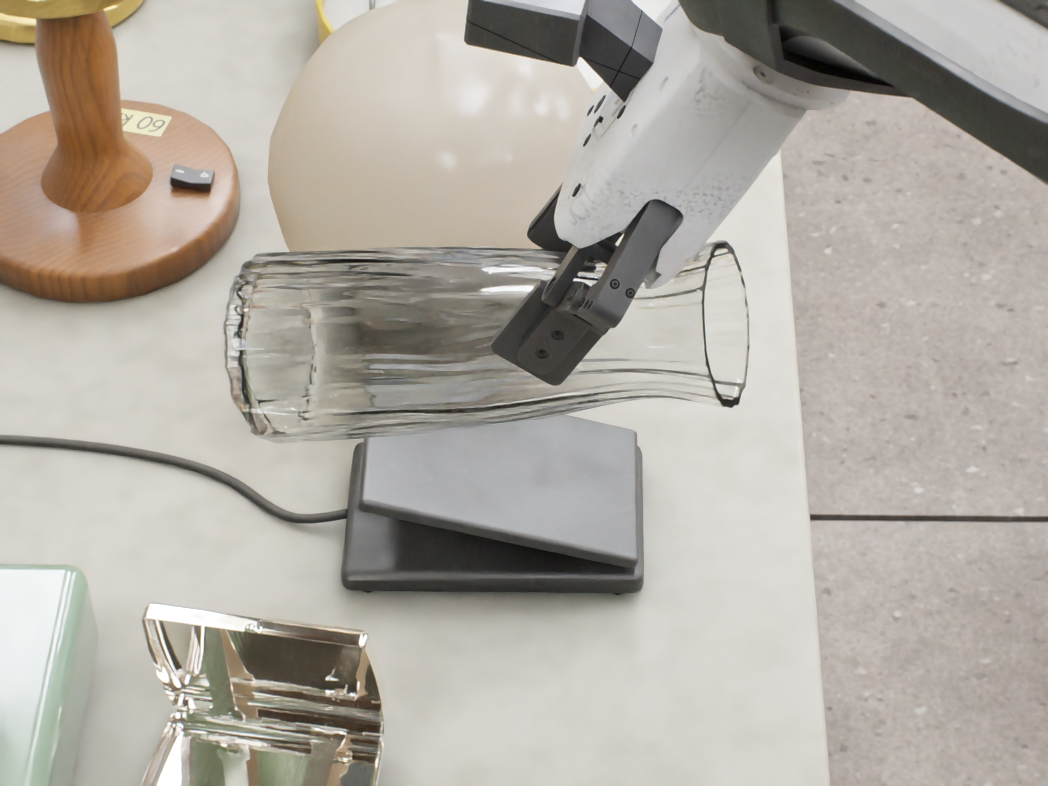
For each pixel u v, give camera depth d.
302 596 1.185
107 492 1.235
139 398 1.281
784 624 1.170
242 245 1.365
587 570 1.173
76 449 1.256
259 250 1.362
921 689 2.113
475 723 1.130
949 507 2.261
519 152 1.192
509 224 1.198
